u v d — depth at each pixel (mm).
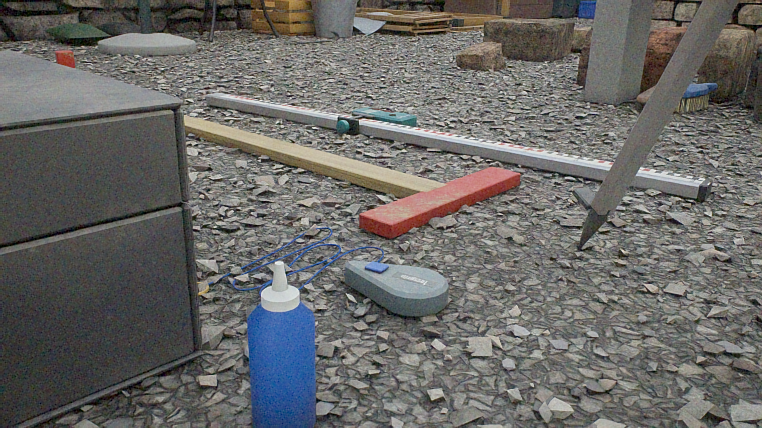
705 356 623
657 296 738
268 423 481
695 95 1798
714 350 621
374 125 1428
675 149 1391
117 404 534
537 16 6006
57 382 500
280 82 2157
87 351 511
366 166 1134
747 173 1233
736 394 564
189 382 565
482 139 1324
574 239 896
